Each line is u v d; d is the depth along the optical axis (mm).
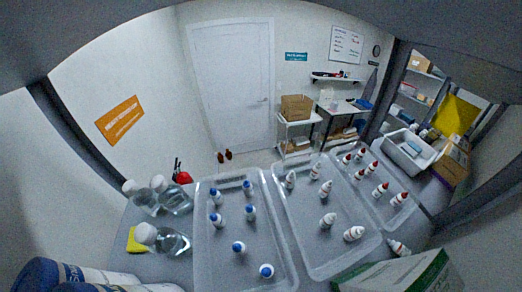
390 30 150
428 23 62
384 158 363
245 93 1722
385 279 68
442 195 195
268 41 1319
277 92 1809
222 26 1094
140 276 134
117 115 351
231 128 2033
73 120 123
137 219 234
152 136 603
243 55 1385
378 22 137
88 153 170
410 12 65
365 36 1381
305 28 1265
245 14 1057
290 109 1586
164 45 729
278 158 2262
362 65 1736
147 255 173
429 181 248
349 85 1971
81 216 148
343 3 112
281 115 1879
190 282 150
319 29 1287
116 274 97
